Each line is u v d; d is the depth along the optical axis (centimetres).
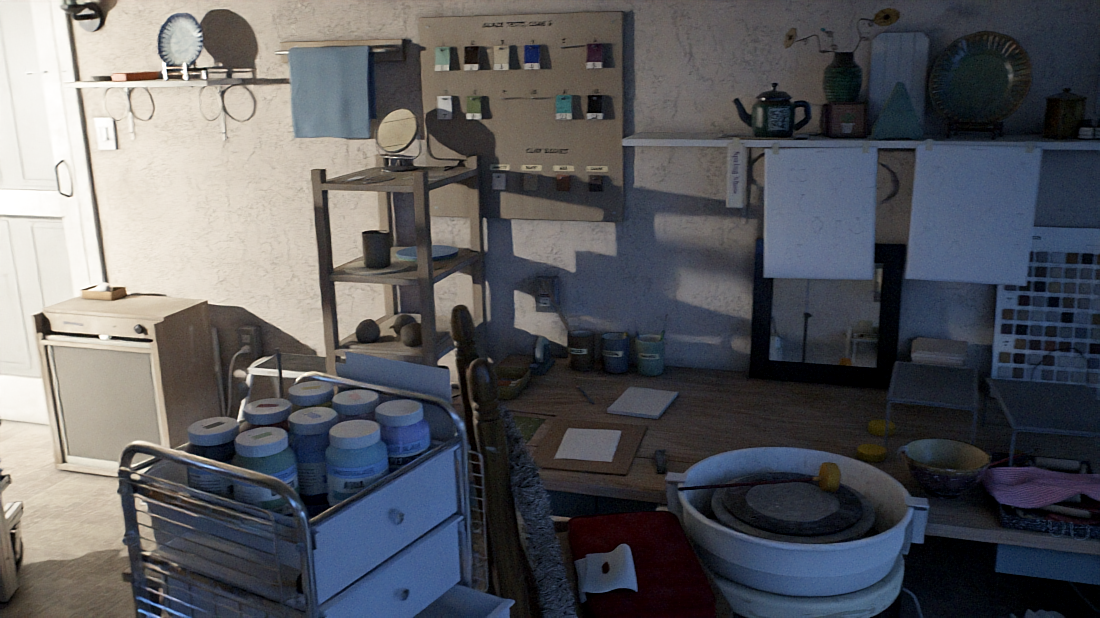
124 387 355.8
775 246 284.0
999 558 219.4
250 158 356.6
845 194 274.3
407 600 156.4
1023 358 286.0
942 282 294.7
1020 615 266.0
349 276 301.9
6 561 281.6
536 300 331.2
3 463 380.6
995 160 260.6
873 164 270.2
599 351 334.0
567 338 322.1
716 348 321.1
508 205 328.9
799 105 282.6
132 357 350.7
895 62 281.4
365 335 310.8
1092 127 258.0
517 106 319.4
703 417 280.1
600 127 312.8
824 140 272.9
